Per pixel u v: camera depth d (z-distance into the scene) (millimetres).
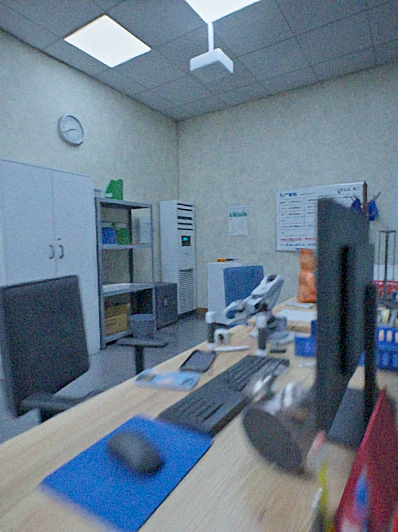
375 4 2622
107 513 433
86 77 3614
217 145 4679
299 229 4110
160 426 637
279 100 4141
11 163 2540
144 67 3500
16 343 1023
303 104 3983
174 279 4630
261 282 1200
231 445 579
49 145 3262
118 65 3452
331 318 430
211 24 2781
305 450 466
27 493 476
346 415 644
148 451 517
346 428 600
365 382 625
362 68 3590
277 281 1176
